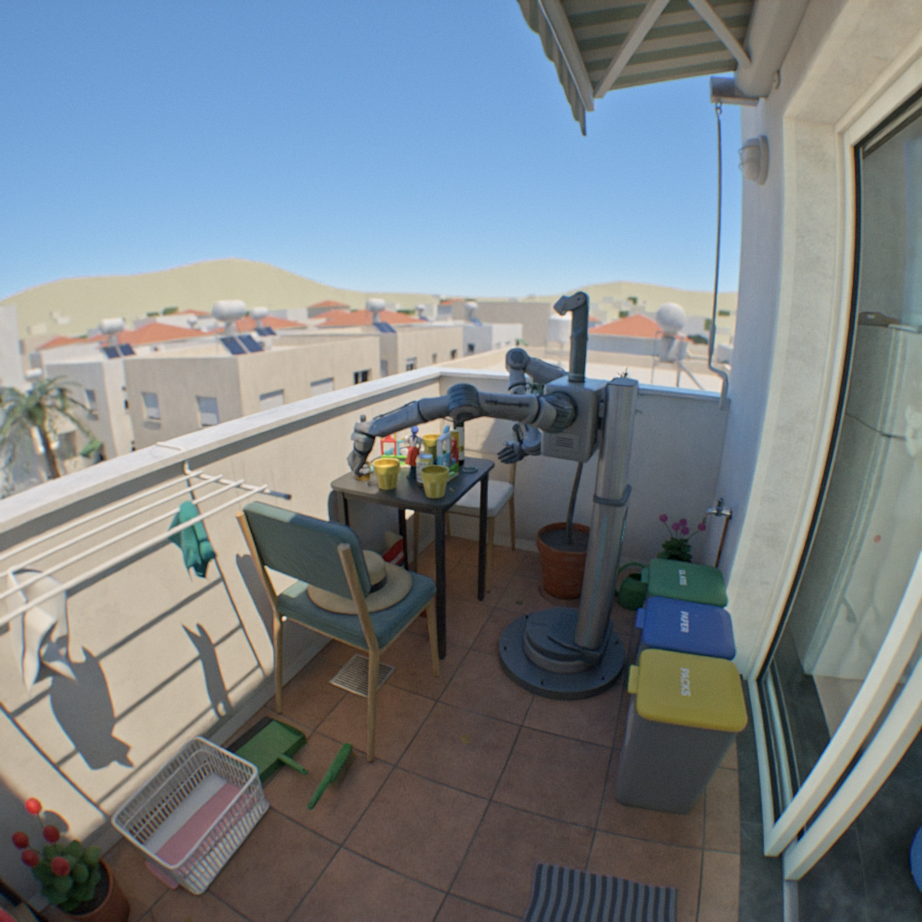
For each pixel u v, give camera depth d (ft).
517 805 4.051
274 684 5.351
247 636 4.869
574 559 7.107
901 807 3.066
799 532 4.702
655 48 3.623
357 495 5.877
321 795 3.877
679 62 3.877
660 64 3.947
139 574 3.519
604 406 4.904
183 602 4.001
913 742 3.819
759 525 5.034
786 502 4.833
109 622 3.231
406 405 4.480
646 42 3.520
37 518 2.611
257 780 3.663
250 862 3.225
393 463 5.887
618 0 2.828
